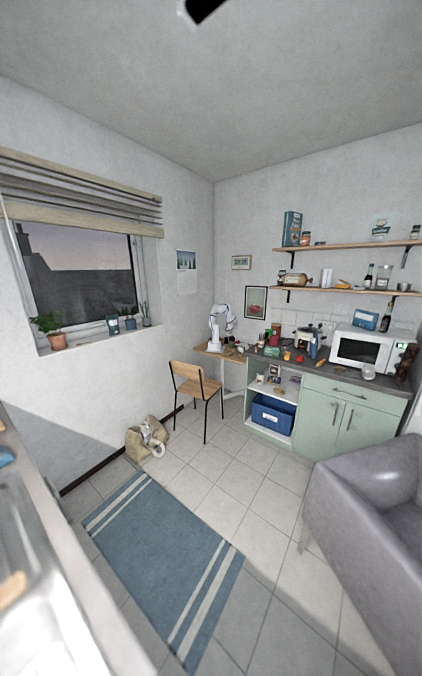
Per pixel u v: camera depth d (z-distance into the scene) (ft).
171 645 2.912
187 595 3.401
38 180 3.566
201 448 6.347
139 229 5.064
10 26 2.351
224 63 2.905
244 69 2.998
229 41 2.607
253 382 6.564
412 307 4.937
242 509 4.694
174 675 2.681
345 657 2.789
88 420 5.177
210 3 2.052
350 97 3.492
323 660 2.773
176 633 3.018
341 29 2.453
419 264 4.665
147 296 6.634
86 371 4.906
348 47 2.665
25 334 3.851
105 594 1.459
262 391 6.074
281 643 2.926
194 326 7.811
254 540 4.136
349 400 4.634
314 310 6.303
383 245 4.502
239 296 7.743
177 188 5.962
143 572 3.676
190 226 6.659
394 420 4.204
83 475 5.300
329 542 2.983
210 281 8.056
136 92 3.379
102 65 2.895
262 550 3.980
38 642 1.478
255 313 7.510
